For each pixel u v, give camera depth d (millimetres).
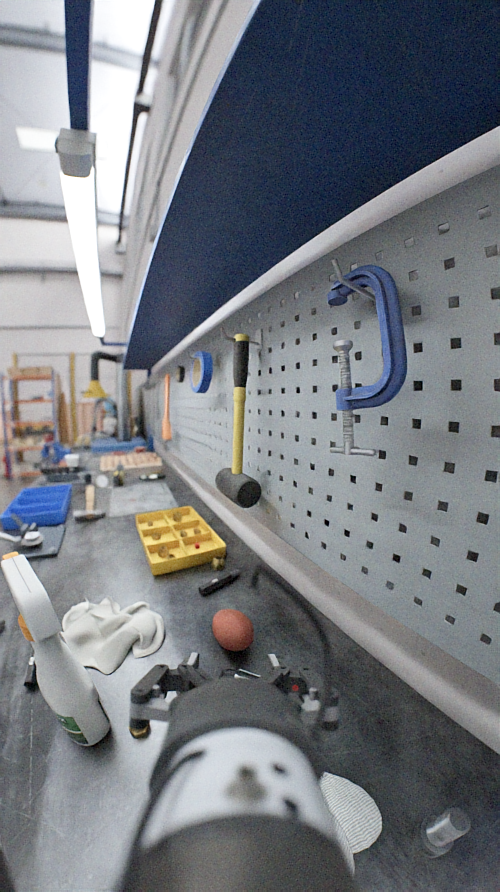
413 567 223
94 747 167
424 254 188
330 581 404
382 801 111
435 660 221
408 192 221
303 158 188
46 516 674
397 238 209
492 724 140
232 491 446
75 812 102
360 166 187
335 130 151
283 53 90
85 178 299
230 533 702
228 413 624
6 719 168
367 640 322
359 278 217
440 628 186
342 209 260
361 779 136
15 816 83
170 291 537
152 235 1860
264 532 604
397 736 170
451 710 186
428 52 68
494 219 126
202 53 748
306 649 317
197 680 136
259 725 71
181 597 441
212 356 698
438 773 120
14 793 101
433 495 208
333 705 113
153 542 635
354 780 136
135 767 155
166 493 1014
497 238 129
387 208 252
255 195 249
